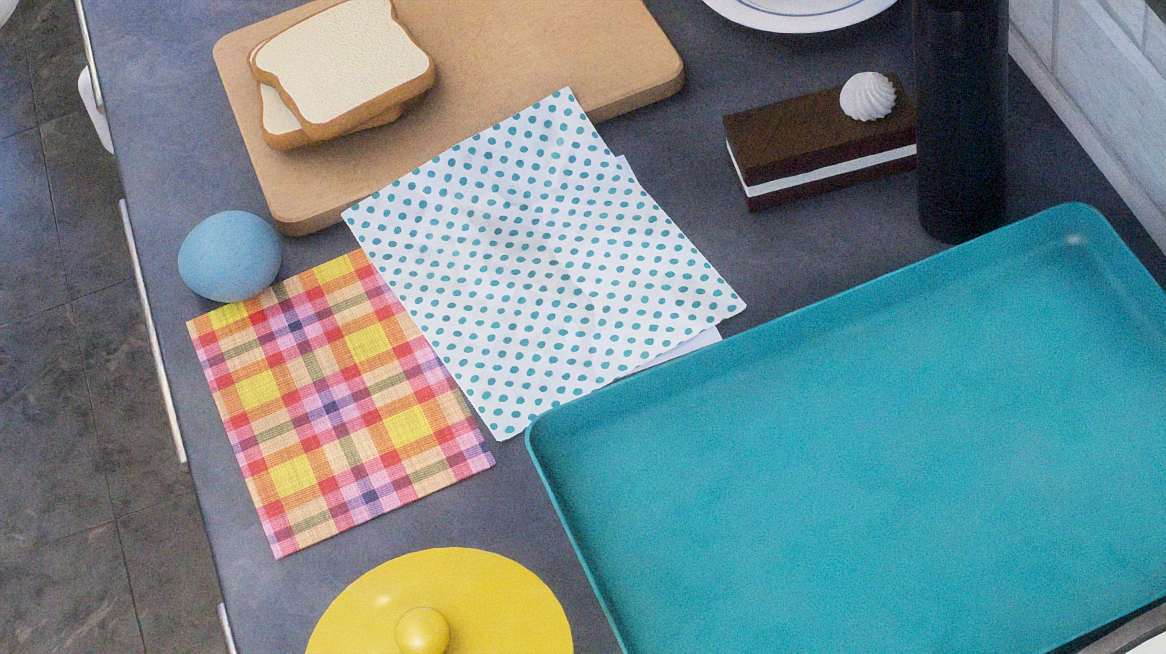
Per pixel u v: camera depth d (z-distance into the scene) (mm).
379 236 1224
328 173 1253
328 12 1304
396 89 1239
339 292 1202
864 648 977
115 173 2690
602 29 1307
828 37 1295
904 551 1013
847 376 1096
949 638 973
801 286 1151
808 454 1064
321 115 1234
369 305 1191
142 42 1409
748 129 1187
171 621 2162
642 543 1042
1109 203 1157
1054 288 1116
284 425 1137
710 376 1103
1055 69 1202
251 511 1100
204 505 1108
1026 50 1236
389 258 1212
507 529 1065
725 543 1034
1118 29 1088
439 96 1287
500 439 1106
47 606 2201
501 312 1171
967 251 1117
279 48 1287
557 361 1138
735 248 1179
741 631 996
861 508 1035
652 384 1092
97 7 1449
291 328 1188
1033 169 1186
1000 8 1016
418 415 1126
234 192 1282
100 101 1540
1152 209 1128
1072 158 1187
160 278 1239
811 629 990
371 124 1254
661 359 1129
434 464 1100
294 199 1242
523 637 874
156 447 2339
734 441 1078
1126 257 1094
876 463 1053
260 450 1127
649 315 1151
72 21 2951
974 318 1110
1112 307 1100
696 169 1229
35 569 2240
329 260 1225
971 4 1013
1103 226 1111
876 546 1017
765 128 1186
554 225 1212
